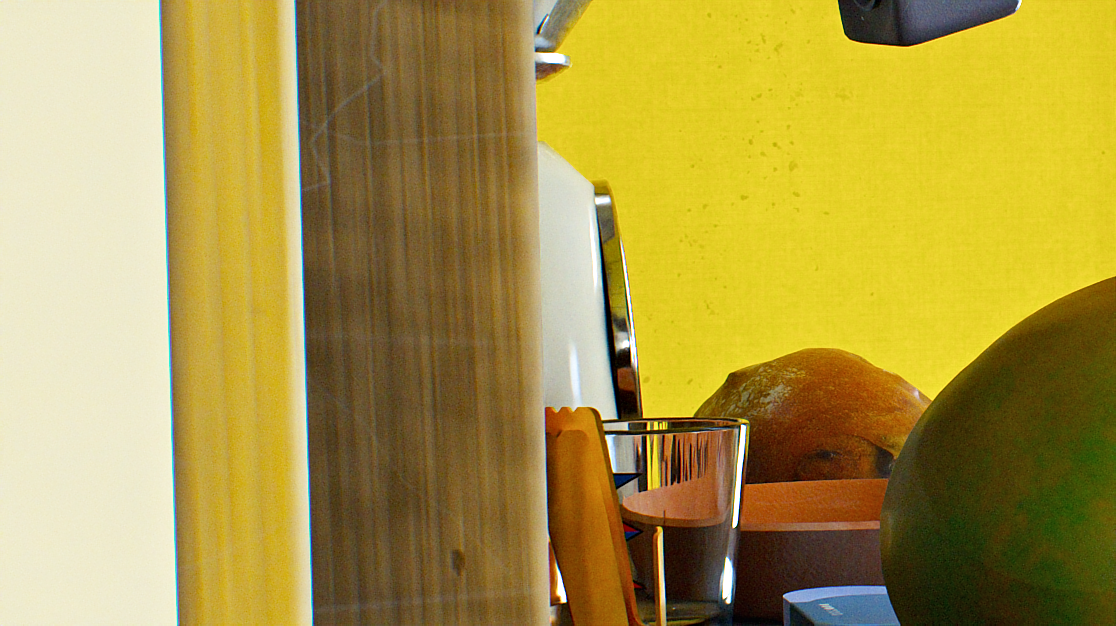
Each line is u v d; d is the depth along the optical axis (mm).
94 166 203
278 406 207
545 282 1002
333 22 228
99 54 203
